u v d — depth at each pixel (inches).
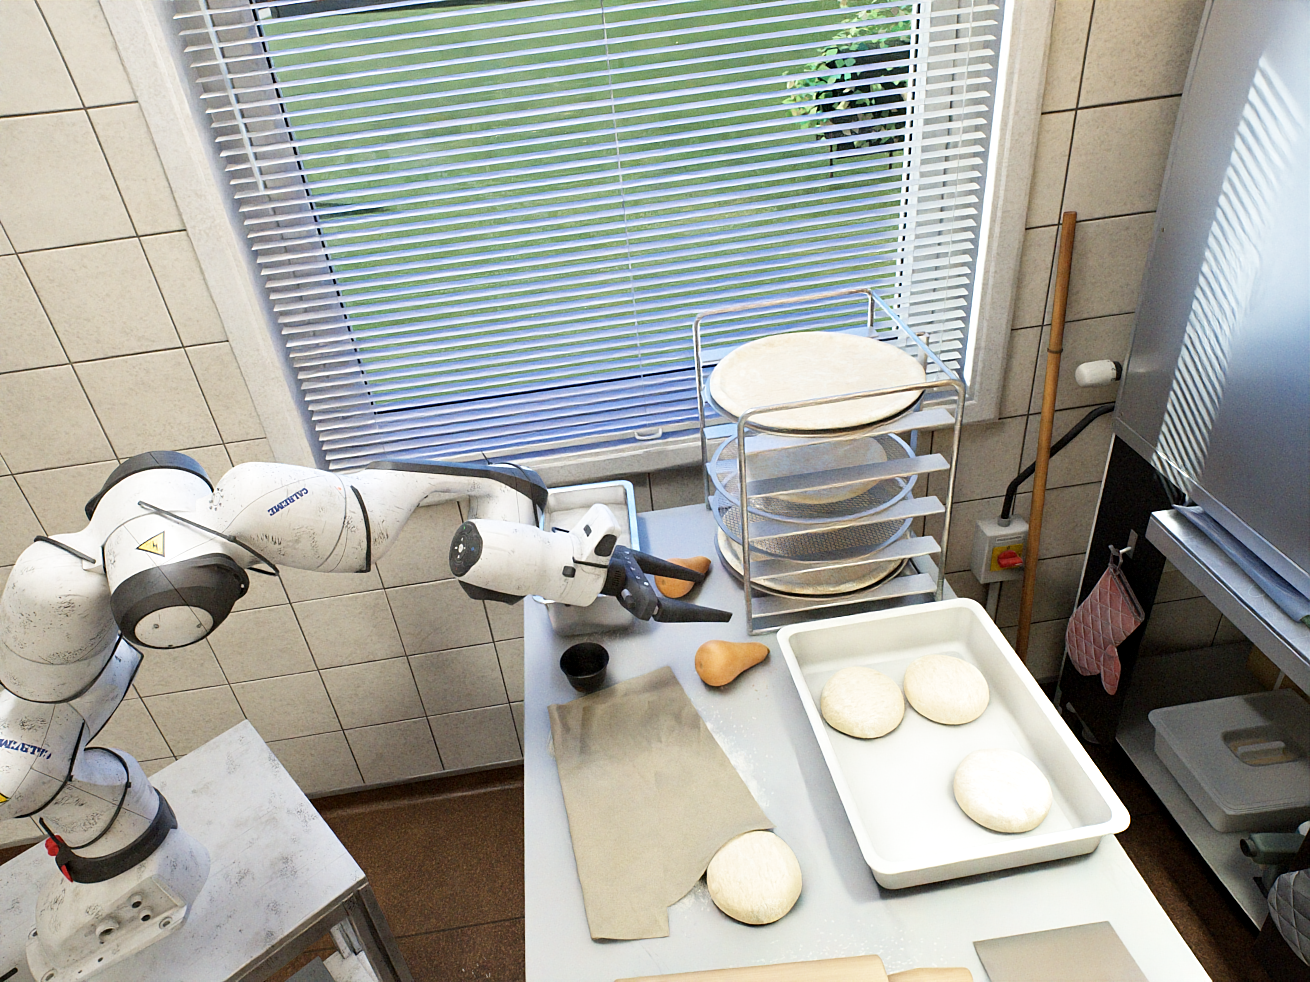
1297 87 49.13
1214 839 68.87
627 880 41.50
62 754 39.48
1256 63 51.48
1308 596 53.04
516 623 78.70
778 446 47.59
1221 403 57.96
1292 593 55.14
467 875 81.71
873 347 55.61
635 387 71.26
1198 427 60.52
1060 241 64.16
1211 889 73.52
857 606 55.69
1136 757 75.78
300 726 82.45
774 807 44.13
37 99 52.76
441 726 84.51
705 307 64.68
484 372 65.42
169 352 61.94
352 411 66.00
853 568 56.30
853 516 51.22
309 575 73.41
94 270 58.38
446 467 41.92
